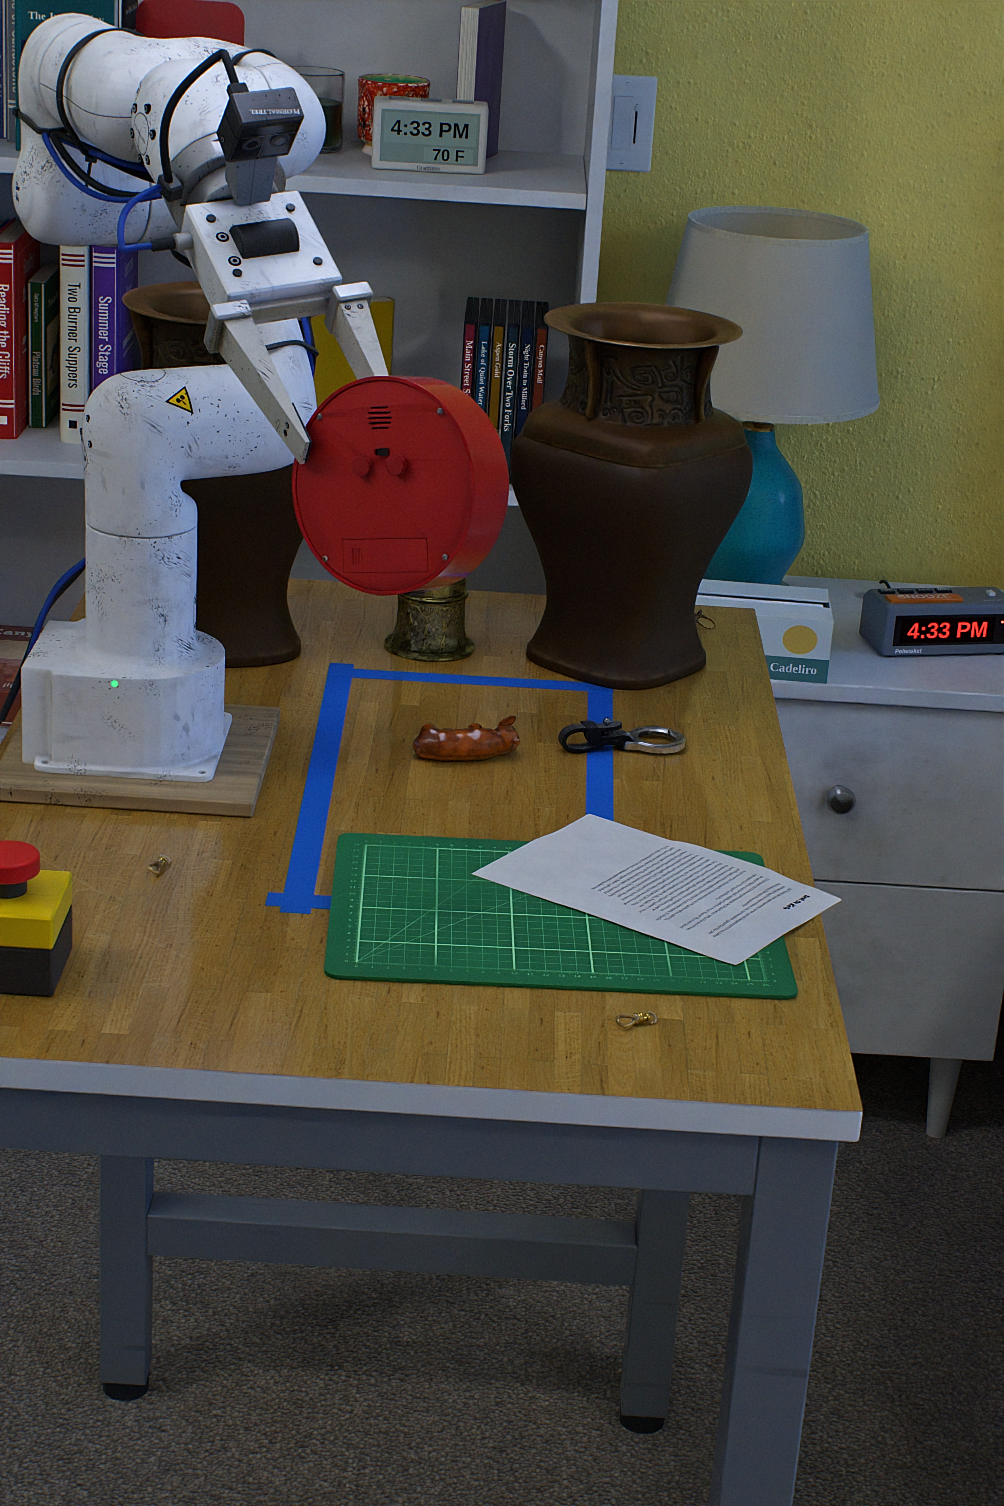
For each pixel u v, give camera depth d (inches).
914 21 119.77
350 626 86.79
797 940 66.19
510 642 86.29
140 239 74.07
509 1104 58.17
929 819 116.70
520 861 69.38
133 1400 101.97
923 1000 120.18
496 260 123.07
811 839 117.13
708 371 79.93
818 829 116.94
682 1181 59.30
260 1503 96.59
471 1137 58.96
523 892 67.60
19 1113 58.94
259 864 68.47
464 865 68.96
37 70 70.12
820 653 113.28
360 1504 96.90
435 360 124.94
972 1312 111.45
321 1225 98.76
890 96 121.07
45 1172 117.34
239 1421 101.15
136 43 67.16
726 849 71.33
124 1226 98.84
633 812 73.36
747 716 81.15
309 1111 58.78
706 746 78.52
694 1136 58.84
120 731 71.77
